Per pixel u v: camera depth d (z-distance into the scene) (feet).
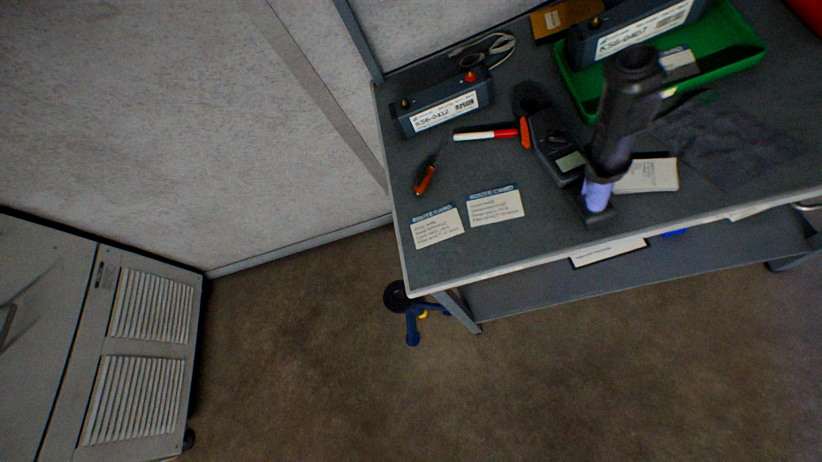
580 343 4.296
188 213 4.620
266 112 3.455
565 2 2.864
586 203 2.070
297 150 3.951
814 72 2.194
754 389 3.775
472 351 4.606
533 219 2.332
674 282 4.265
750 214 3.699
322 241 5.809
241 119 3.482
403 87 3.101
